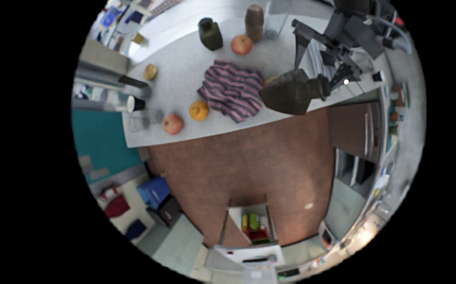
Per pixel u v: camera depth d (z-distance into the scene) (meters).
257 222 0.836
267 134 1.294
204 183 1.270
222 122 0.379
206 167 1.280
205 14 0.399
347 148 0.899
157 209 0.747
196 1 0.407
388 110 0.376
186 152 1.287
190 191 1.262
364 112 0.626
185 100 0.383
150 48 0.395
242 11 0.398
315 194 1.250
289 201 1.252
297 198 1.252
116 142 0.641
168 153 1.286
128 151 0.822
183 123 0.379
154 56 0.392
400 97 0.275
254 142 1.291
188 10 0.403
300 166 1.275
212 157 1.285
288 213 1.239
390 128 0.350
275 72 0.385
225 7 0.400
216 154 1.287
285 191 1.261
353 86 0.383
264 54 0.388
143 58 0.394
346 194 0.785
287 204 1.249
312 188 1.257
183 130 0.378
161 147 1.289
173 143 1.292
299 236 1.188
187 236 0.779
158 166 1.276
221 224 1.230
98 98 1.336
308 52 0.388
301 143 1.288
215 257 0.789
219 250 0.359
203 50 0.390
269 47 0.389
